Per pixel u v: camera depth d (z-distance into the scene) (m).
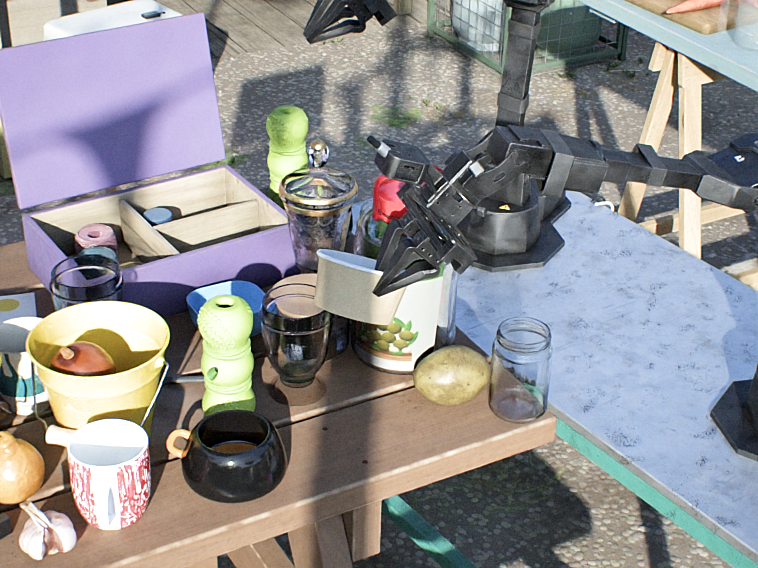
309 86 4.438
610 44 4.728
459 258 1.428
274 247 1.883
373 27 4.925
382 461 1.578
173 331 1.804
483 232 2.189
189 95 1.990
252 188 1.979
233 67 4.563
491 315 2.056
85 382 1.485
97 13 3.998
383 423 1.641
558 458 2.789
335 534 1.601
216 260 1.838
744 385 1.897
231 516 1.489
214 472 1.482
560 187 1.456
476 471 2.746
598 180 1.470
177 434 1.518
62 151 1.905
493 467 2.759
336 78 4.502
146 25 1.931
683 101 2.842
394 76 4.529
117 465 1.412
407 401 1.681
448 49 4.753
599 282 2.148
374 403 1.675
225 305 1.572
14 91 1.851
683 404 1.870
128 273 1.768
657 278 2.163
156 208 1.961
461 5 4.625
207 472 1.485
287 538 2.561
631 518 2.634
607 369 1.939
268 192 2.085
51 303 1.856
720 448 1.787
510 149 1.441
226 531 1.475
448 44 4.782
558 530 2.598
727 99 4.429
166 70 1.962
